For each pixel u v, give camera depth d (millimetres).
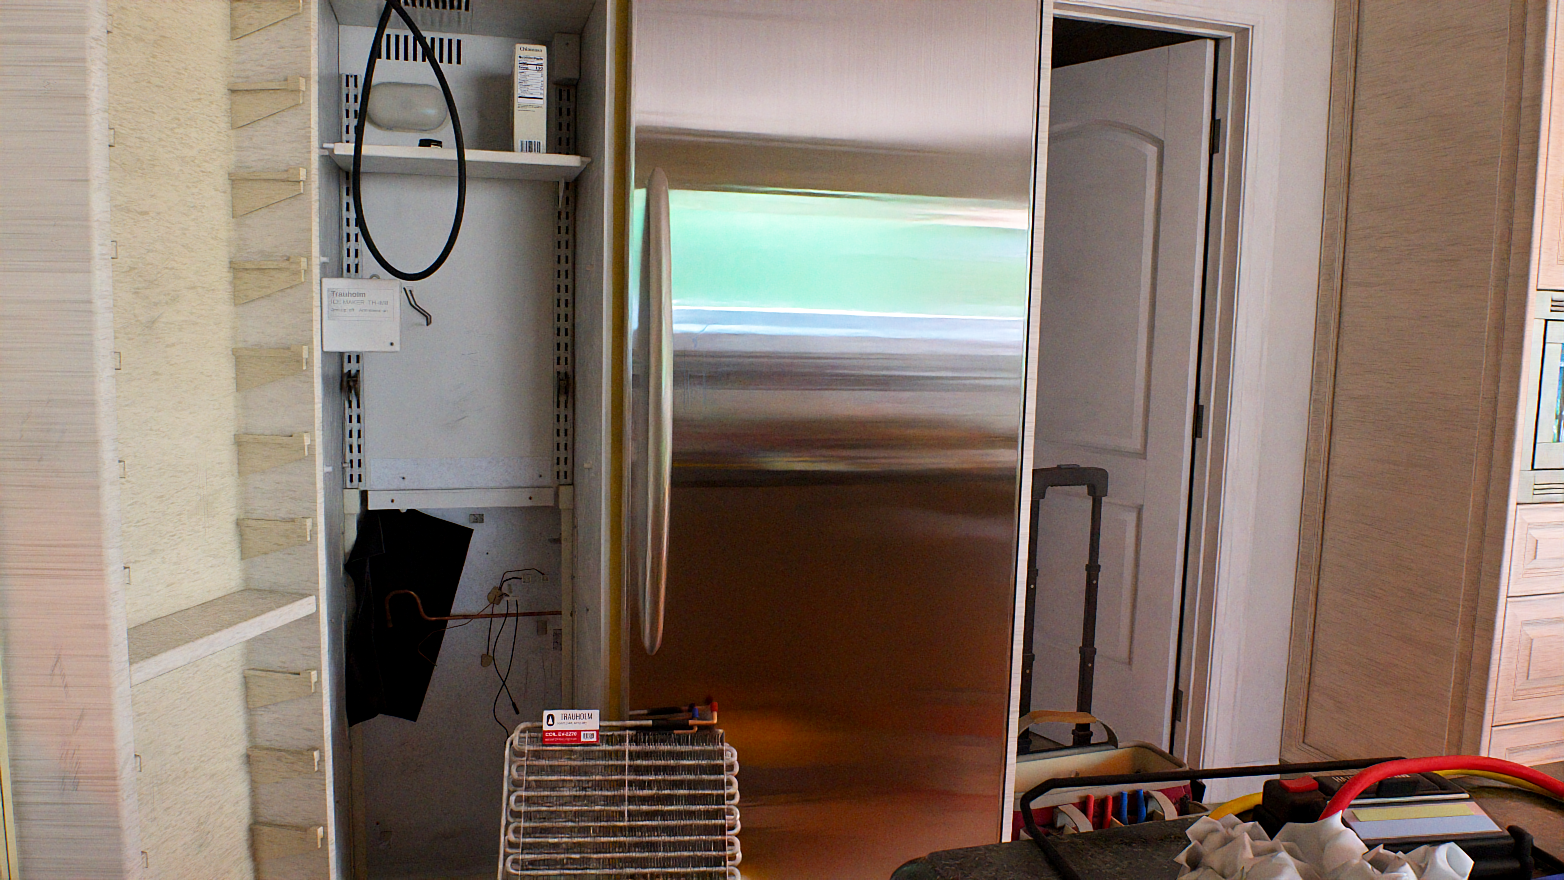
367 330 1749
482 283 2092
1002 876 763
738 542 1765
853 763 1867
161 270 1289
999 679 1928
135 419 1262
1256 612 2953
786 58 1697
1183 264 2938
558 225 2106
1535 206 2272
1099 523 2284
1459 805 775
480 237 2082
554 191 2100
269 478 1439
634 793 1672
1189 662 2989
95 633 1098
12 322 1057
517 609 2190
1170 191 2960
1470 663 2438
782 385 1756
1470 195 2429
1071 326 3263
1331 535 2851
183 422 1338
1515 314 2328
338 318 1735
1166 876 765
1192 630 2977
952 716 1910
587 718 1711
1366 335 2732
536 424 2151
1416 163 2572
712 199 1690
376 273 2037
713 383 1724
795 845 1855
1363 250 2737
